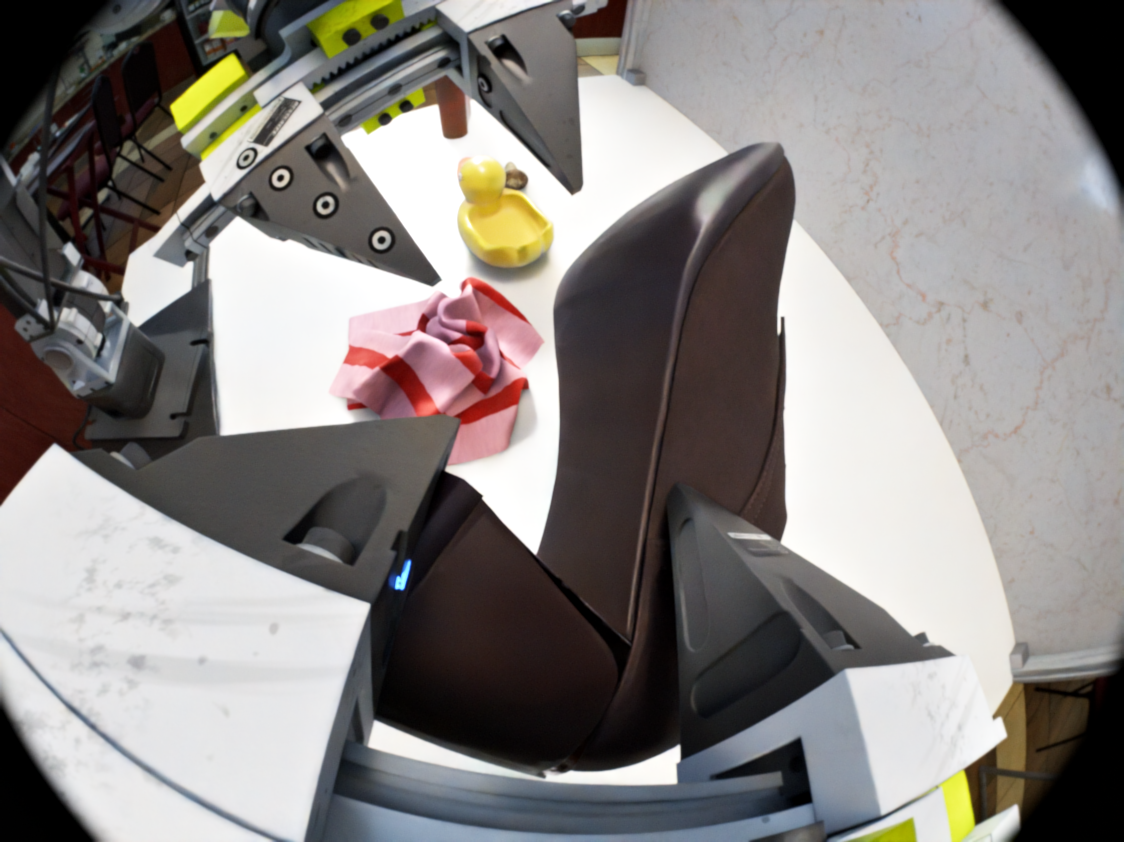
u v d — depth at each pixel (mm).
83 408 895
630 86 638
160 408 335
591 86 627
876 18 221
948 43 167
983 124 194
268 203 99
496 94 116
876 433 410
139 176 1626
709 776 51
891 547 363
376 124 139
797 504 376
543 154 127
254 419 376
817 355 440
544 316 432
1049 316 219
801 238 511
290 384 392
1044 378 246
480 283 403
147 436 323
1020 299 250
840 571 354
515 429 388
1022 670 271
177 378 348
